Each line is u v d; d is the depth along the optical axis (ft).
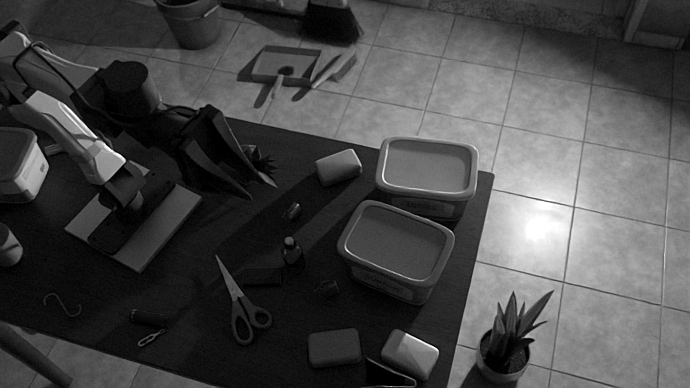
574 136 7.781
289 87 8.435
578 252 6.907
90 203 4.361
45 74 3.076
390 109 8.148
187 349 3.802
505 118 7.984
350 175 4.395
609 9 8.967
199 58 8.812
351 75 8.505
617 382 6.122
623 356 6.258
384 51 8.729
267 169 4.230
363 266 3.687
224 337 3.834
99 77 2.754
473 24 8.947
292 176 4.470
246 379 3.687
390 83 8.396
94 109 2.868
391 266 3.674
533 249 6.951
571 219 7.139
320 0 8.431
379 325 3.834
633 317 6.475
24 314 3.974
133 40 9.069
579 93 8.157
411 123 8.006
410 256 3.704
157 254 4.171
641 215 7.129
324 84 8.436
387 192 4.027
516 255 6.919
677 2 7.940
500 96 8.188
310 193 4.384
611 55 8.503
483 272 6.823
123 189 3.878
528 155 7.653
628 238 6.976
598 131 7.808
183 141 2.755
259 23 9.152
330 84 8.431
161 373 6.364
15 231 4.317
